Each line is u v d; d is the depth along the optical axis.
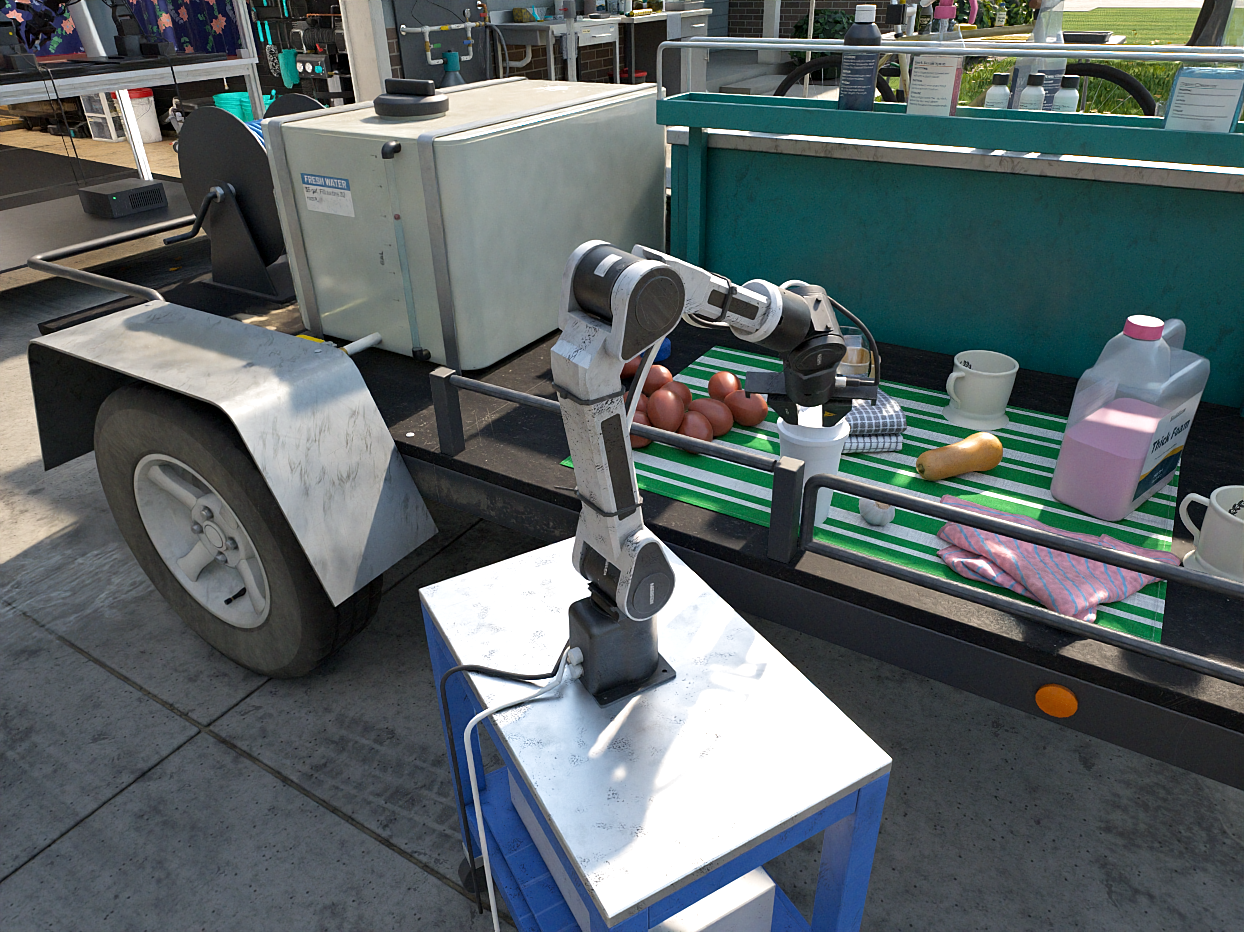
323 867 1.326
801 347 0.845
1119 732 0.962
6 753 1.534
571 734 0.826
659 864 0.704
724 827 0.733
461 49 5.795
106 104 7.050
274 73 6.333
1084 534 1.144
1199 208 1.374
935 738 1.520
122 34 3.553
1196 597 1.040
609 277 0.680
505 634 0.951
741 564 1.149
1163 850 1.321
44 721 1.599
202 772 1.489
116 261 4.181
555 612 0.982
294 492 1.281
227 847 1.360
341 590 1.318
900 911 1.245
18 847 1.368
